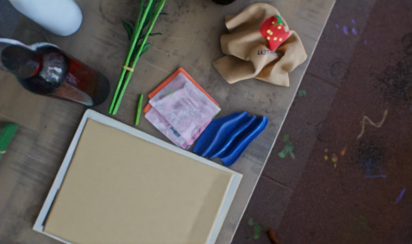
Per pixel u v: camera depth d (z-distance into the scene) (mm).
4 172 505
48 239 501
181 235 492
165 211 493
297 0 521
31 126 509
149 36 516
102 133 498
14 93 511
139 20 488
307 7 520
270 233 1254
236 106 512
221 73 488
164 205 493
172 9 519
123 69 472
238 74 470
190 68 514
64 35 510
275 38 433
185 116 502
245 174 507
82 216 492
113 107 490
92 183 495
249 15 457
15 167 506
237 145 493
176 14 518
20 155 507
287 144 1308
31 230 501
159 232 491
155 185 495
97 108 511
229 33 517
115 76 513
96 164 496
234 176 497
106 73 513
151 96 506
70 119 510
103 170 496
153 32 517
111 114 510
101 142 498
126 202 494
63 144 508
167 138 509
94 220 492
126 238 491
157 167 496
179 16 518
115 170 496
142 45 470
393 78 1324
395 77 1324
